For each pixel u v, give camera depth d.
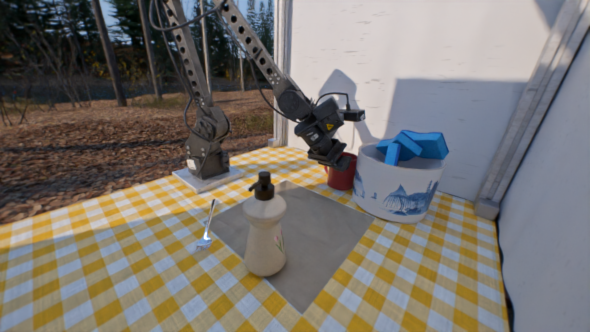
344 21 0.672
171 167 2.606
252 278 0.333
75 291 0.304
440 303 0.305
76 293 0.301
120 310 0.282
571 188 0.259
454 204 0.557
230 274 0.338
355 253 0.388
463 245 0.417
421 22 0.545
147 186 0.591
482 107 0.514
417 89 0.591
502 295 0.320
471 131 0.540
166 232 0.423
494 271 0.361
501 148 0.478
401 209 0.456
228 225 0.447
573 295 0.199
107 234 0.412
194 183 0.583
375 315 0.287
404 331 0.270
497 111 0.498
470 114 0.532
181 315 0.278
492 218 0.492
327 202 0.544
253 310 0.287
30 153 3.121
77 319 0.270
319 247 0.398
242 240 0.408
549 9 0.411
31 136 3.715
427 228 0.461
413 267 0.363
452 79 0.535
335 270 0.351
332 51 0.723
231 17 0.485
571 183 0.261
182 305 0.290
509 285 0.326
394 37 0.593
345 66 0.711
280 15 0.772
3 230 0.413
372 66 0.650
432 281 0.339
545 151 0.373
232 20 0.487
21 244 0.381
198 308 0.287
